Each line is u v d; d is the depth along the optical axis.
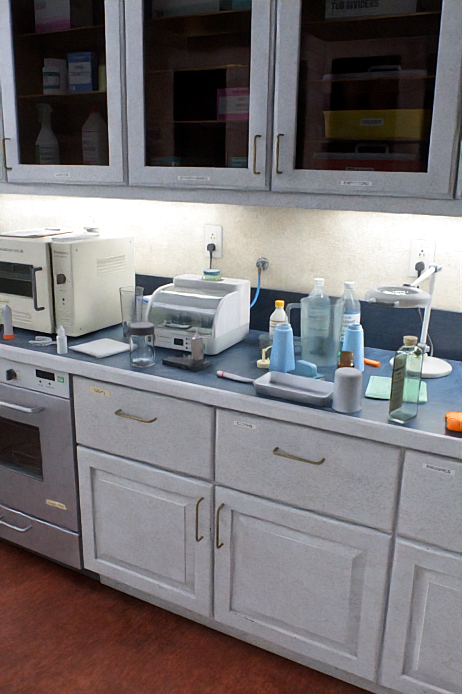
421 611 1.548
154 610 2.098
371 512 1.544
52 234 2.232
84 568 2.257
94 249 2.125
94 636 1.975
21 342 2.080
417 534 1.499
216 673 1.838
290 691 1.778
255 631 1.819
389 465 1.492
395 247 1.987
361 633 1.644
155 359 1.925
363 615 1.627
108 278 2.211
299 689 1.785
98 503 2.018
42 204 2.657
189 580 1.906
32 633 1.980
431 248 1.929
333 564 1.635
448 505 1.444
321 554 1.646
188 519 1.847
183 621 2.049
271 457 1.648
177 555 1.897
